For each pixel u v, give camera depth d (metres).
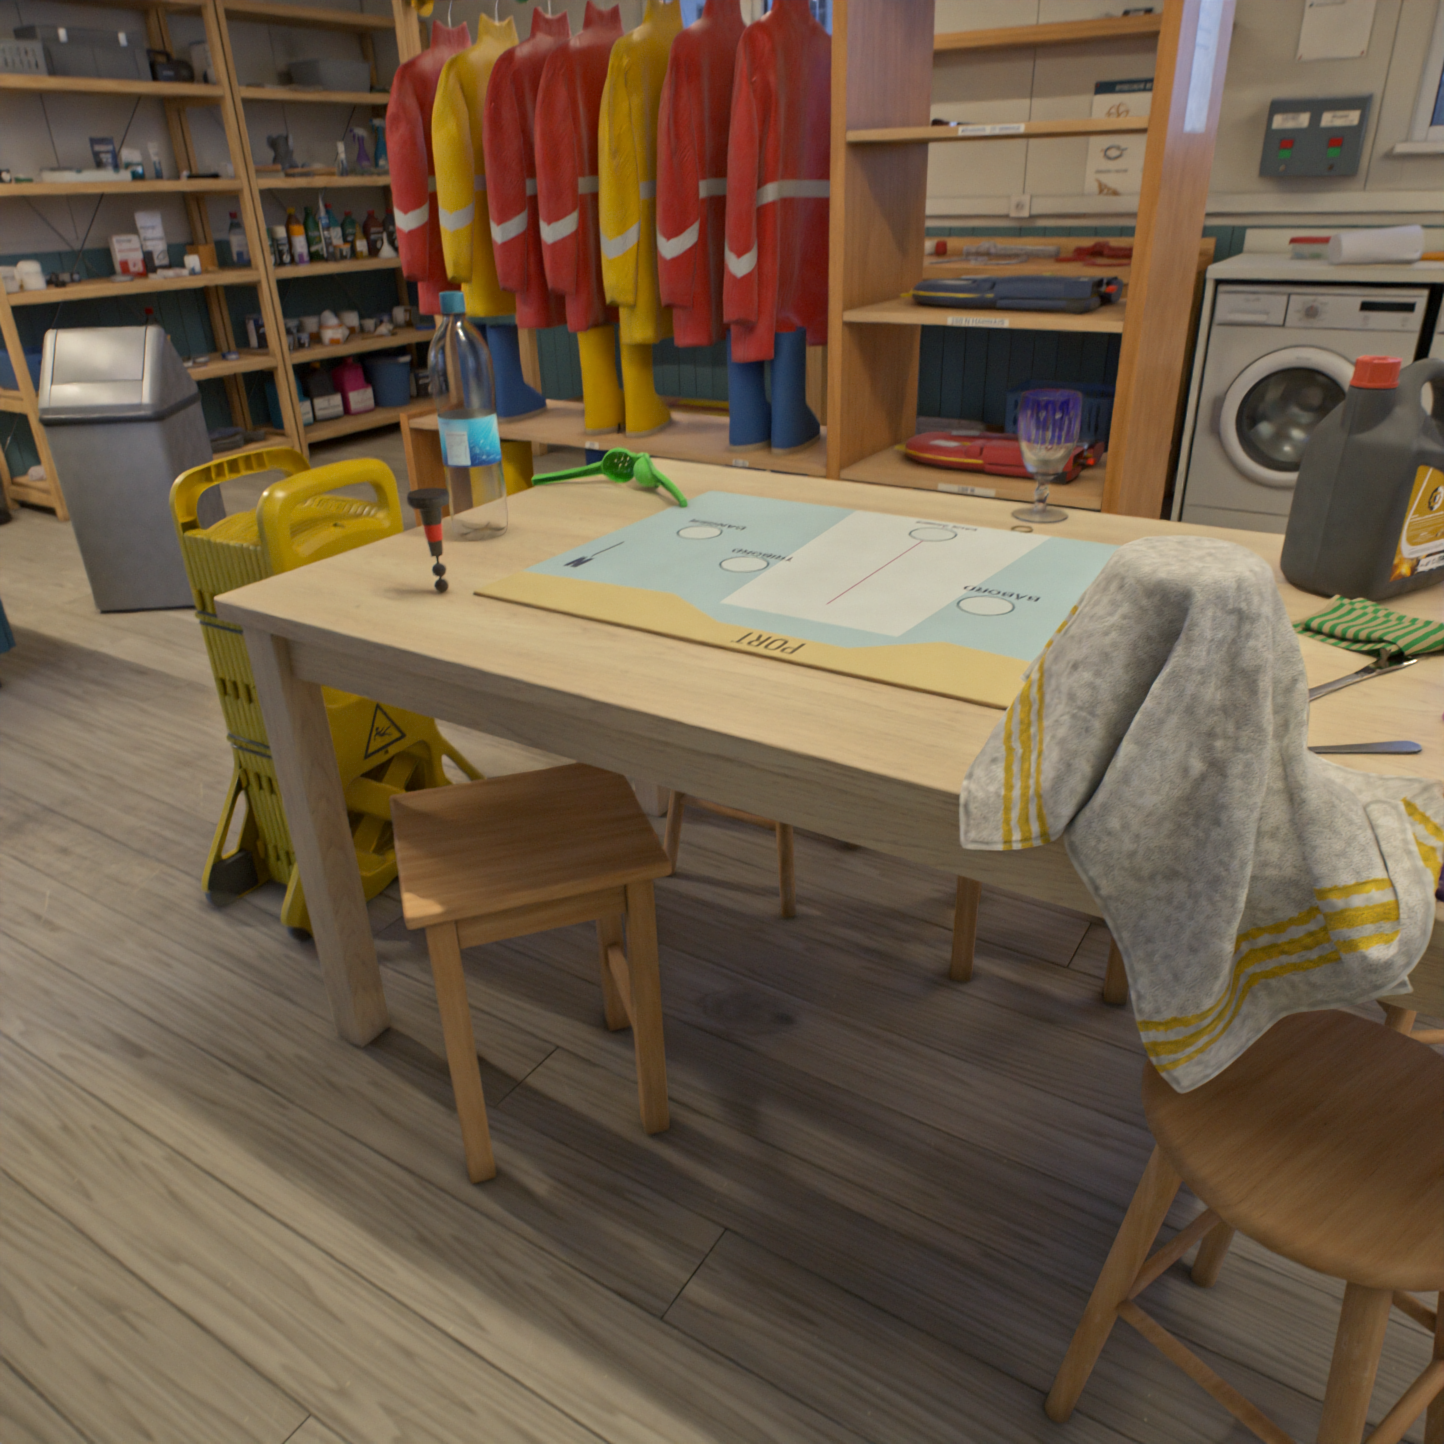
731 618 1.299
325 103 5.612
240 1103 1.638
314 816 1.554
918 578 1.408
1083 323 2.482
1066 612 1.287
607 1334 1.294
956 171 4.499
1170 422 2.888
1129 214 4.219
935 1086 1.631
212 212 5.315
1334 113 3.690
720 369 5.435
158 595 3.549
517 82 3.075
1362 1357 0.886
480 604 1.382
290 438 5.406
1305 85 3.787
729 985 1.847
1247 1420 0.992
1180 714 0.825
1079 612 0.874
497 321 6.068
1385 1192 0.896
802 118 2.900
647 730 1.102
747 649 1.213
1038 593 1.347
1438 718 1.033
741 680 1.153
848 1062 1.680
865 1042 1.718
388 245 5.770
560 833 1.421
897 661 1.172
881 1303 1.321
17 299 4.259
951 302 2.729
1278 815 0.813
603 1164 1.520
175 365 3.453
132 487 3.396
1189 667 0.811
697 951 1.930
